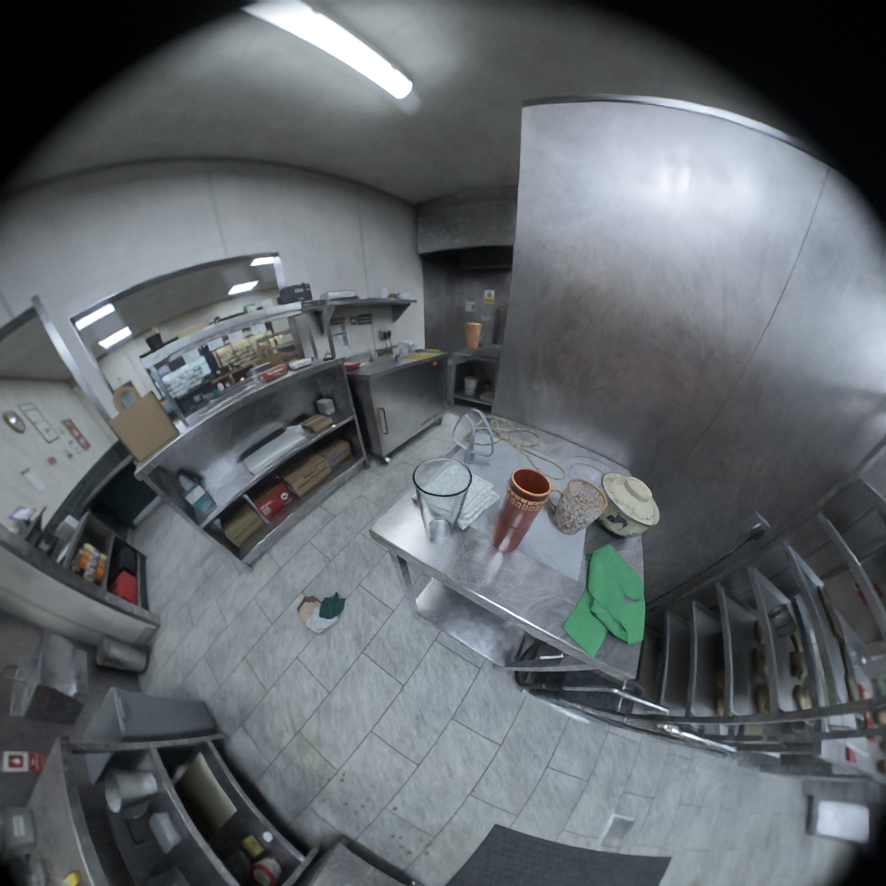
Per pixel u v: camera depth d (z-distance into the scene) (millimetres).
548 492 259
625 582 321
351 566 1350
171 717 421
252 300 2781
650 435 454
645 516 314
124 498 1402
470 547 391
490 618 945
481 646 866
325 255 838
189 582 1212
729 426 244
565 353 469
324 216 583
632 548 372
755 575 263
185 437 631
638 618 275
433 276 1695
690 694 336
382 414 1586
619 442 541
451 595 1025
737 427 225
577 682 578
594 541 389
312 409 1571
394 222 924
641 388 391
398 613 1159
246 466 1198
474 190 598
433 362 1750
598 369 441
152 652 789
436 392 2090
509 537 340
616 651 251
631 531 339
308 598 1182
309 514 1650
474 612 967
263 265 1661
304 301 788
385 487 1823
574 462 570
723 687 280
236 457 1201
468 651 1020
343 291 1030
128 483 1411
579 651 264
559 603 315
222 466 1132
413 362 1528
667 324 228
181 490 917
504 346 560
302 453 1703
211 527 1082
